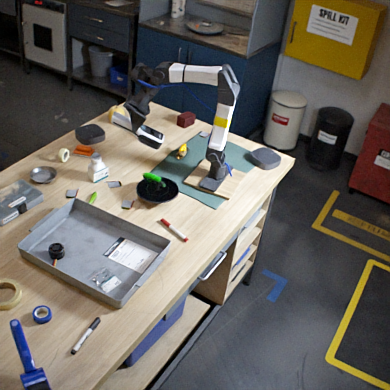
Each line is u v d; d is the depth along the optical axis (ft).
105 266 4.668
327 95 11.908
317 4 9.880
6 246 4.686
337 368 7.263
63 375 3.646
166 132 6.928
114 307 4.262
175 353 7.136
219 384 6.797
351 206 10.860
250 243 7.205
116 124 5.635
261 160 6.454
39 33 12.930
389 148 10.077
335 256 9.410
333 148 11.537
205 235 5.262
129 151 6.398
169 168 6.190
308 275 8.885
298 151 12.523
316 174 11.744
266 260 9.067
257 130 13.131
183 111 11.797
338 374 7.171
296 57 10.808
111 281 4.505
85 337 3.937
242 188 6.064
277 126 11.953
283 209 10.419
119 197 5.585
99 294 4.235
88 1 11.601
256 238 7.664
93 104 13.126
